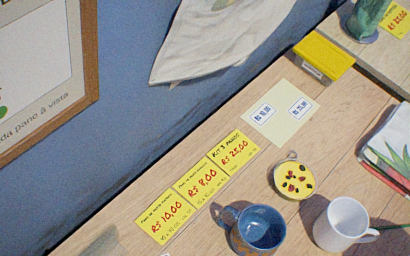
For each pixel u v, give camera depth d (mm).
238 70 1108
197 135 1026
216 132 1038
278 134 1060
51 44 507
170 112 942
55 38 506
